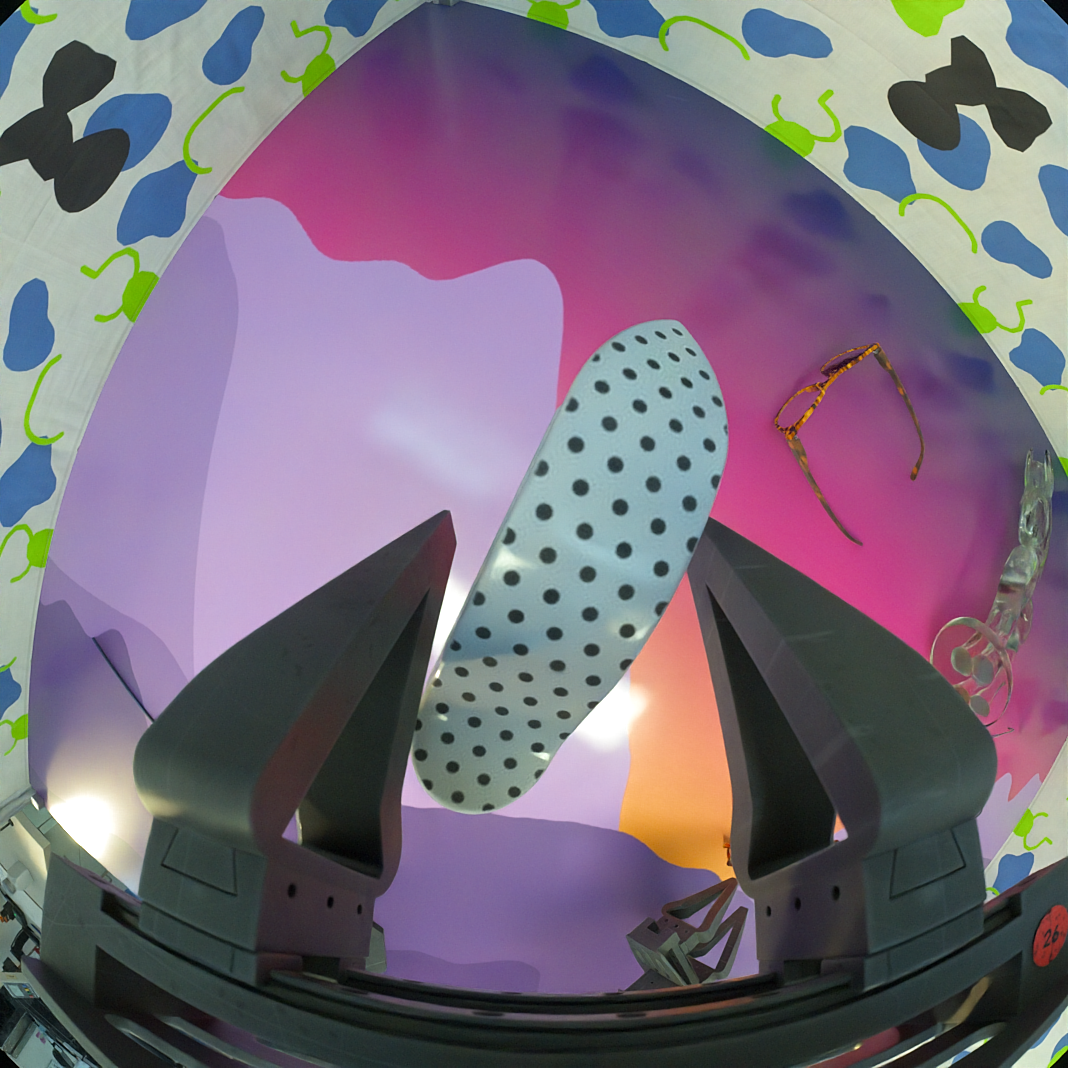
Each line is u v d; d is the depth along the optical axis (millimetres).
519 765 106
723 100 356
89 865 729
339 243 365
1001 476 411
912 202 318
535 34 345
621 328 383
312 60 302
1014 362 377
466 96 353
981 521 415
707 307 384
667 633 408
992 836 477
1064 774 434
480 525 394
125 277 310
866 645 57
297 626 69
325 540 390
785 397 393
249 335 370
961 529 414
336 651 64
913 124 229
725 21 245
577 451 85
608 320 382
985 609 426
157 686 395
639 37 318
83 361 317
